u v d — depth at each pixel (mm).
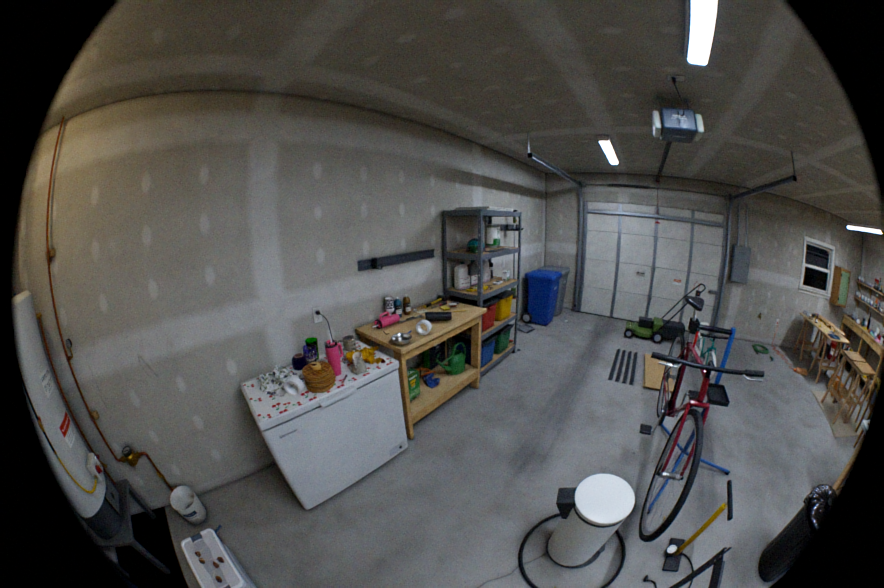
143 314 852
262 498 1220
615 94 1382
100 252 561
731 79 609
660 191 3667
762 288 2587
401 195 2334
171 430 940
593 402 2389
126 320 748
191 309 1126
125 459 519
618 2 517
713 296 3284
